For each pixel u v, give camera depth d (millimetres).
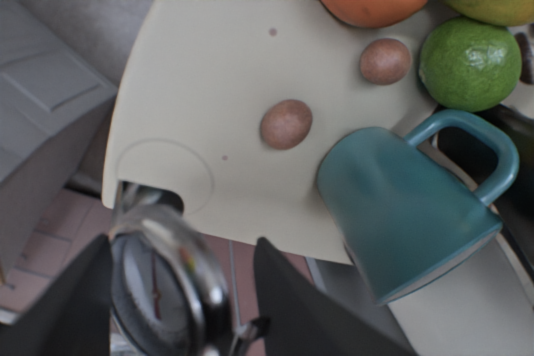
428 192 67
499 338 75
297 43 71
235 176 122
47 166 400
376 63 66
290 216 168
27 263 488
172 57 65
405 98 100
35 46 274
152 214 51
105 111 665
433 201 64
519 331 67
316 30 67
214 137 99
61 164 530
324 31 68
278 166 124
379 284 76
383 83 75
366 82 90
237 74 77
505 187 54
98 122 681
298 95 91
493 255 105
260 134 104
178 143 96
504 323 77
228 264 572
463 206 57
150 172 104
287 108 79
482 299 95
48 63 330
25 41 232
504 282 90
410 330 143
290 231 187
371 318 304
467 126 70
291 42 70
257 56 73
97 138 772
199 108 85
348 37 71
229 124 95
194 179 116
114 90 617
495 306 86
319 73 84
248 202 143
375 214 82
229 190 130
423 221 64
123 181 59
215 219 149
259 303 64
